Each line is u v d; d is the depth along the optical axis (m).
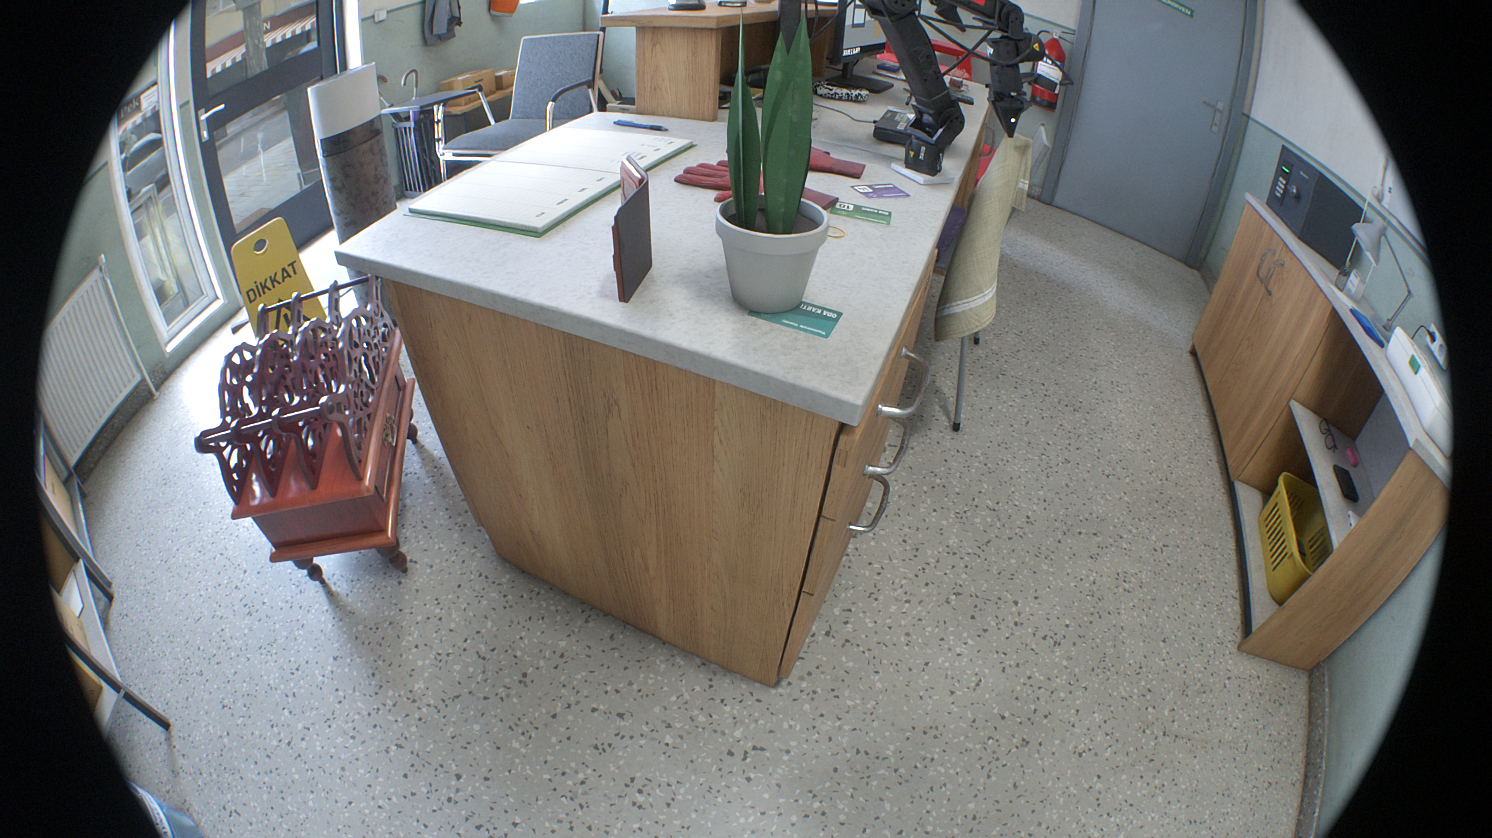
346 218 1.476
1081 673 1.071
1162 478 1.491
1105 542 1.324
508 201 0.776
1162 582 1.229
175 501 1.195
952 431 1.582
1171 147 2.355
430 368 0.837
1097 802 0.849
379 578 1.154
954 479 1.460
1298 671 0.964
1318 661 0.911
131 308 1.294
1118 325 2.091
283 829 0.668
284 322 1.340
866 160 0.983
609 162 0.886
